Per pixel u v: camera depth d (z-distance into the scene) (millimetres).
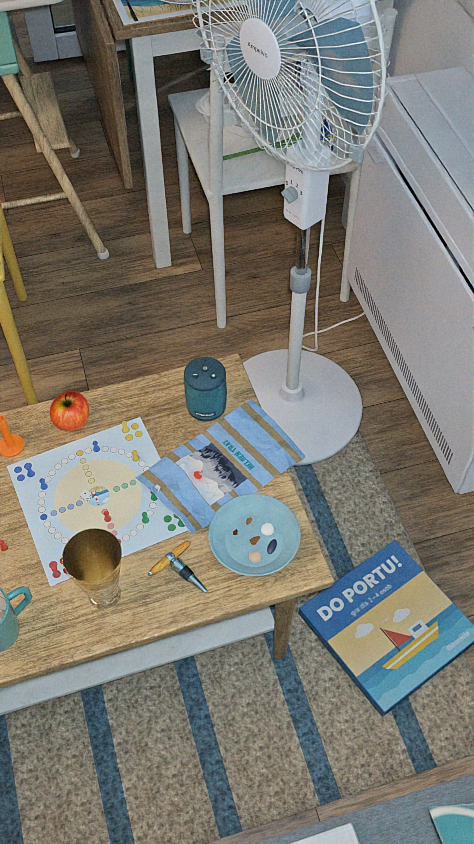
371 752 1656
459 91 1734
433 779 1630
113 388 1625
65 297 2370
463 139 1642
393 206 1811
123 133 2007
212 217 2011
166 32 1834
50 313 2335
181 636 1644
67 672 1602
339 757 1651
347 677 1743
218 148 1834
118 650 1339
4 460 1529
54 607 1365
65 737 1672
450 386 1737
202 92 2175
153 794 1610
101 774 1631
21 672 1303
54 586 1387
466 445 1726
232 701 1714
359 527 1946
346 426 2081
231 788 1617
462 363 1656
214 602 1371
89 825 1578
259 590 1383
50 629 1344
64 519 1457
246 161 2013
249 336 2287
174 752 1656
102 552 1330
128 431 1564
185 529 1446
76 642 1331
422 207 1844
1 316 1877
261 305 2353
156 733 1677
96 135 2799
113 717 1695
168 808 1596
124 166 2083
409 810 1221
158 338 2282
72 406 1524
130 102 2906
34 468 1517
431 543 1926
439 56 1894
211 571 1403
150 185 2189
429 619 1781
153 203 2239
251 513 1458
